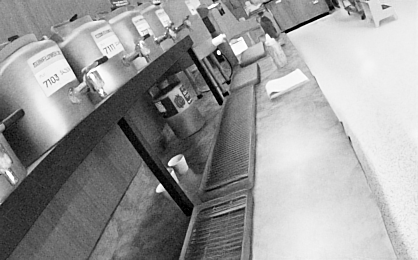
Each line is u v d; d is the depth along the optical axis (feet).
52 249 1.725
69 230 1.976
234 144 2.769
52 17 2.705
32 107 1.294
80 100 1.517
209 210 2.046
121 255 2.165
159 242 2.097
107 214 2.461
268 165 2.266
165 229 2.221
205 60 4.290
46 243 1.703
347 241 1.223
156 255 1.963
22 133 1.294
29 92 1.281
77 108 1.496
